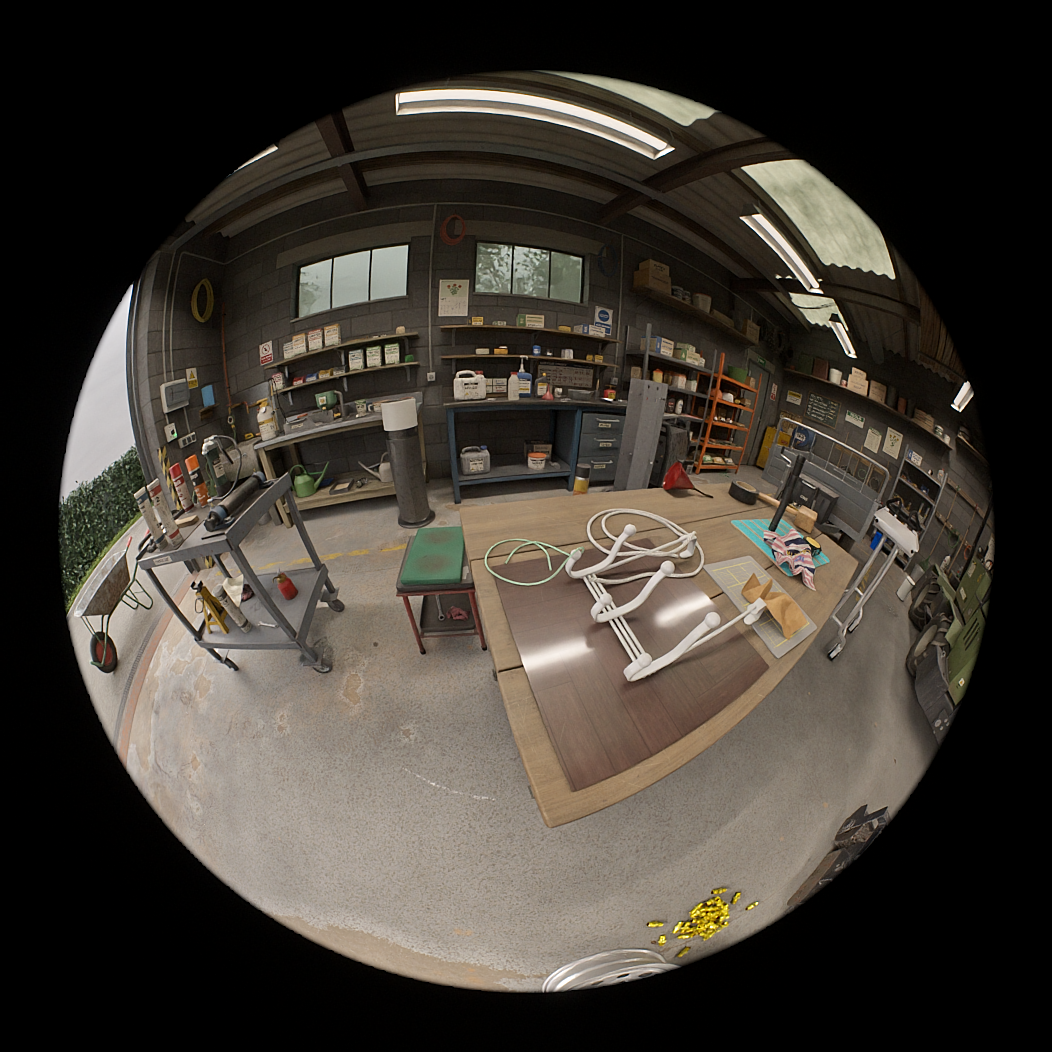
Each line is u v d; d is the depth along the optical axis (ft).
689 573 1.441
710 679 0.882
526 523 1.911
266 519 6.399
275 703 2.362
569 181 3.443
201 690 1.831
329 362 5.809
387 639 3.769
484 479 7.489
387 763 2.184
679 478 2.348
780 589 1.303
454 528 3.709
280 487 2.555
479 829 1.665
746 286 6.242
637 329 7.890
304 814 1.214
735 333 7.965
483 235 4.853
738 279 6.363
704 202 2.695
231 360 4.061
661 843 1.345
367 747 2.296
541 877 1.161
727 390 9.993
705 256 6.030
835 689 2.254
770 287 5.175
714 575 1.451
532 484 8.922
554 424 9.109
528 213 4.550
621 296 7.002
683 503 2.318
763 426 12.734
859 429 6.798
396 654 3.564
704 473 11.380
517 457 9.092
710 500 2.430
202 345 2.670
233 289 2.570
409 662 3.480
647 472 5.785
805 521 1.962
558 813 0.521
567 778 0.619
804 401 10.086
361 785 1.847
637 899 0.731
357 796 1.707
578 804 0.544
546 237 5.249
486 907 0.773
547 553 1.602
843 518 4.223
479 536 1.758
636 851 1.326
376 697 2.923
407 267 5.118
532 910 0.760
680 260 6.139
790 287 4.292
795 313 6.580
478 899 0.863
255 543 5.517
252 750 1.590
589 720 0.796
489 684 3.313
